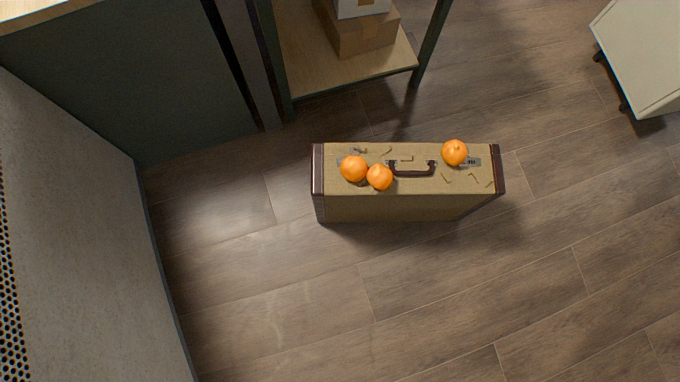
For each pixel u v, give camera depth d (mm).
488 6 1435
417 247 1169
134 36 669
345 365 1071
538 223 1192
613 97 1334
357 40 1081
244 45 803
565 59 1375
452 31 1392
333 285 1135
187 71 836
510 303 1122
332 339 1092
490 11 1428
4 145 533
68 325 545
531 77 1345
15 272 474
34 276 509
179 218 1184
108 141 985
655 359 1065
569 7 1454
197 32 727
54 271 561
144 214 1046
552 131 1285
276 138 1260
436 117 1289
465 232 1183
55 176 655
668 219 1199
